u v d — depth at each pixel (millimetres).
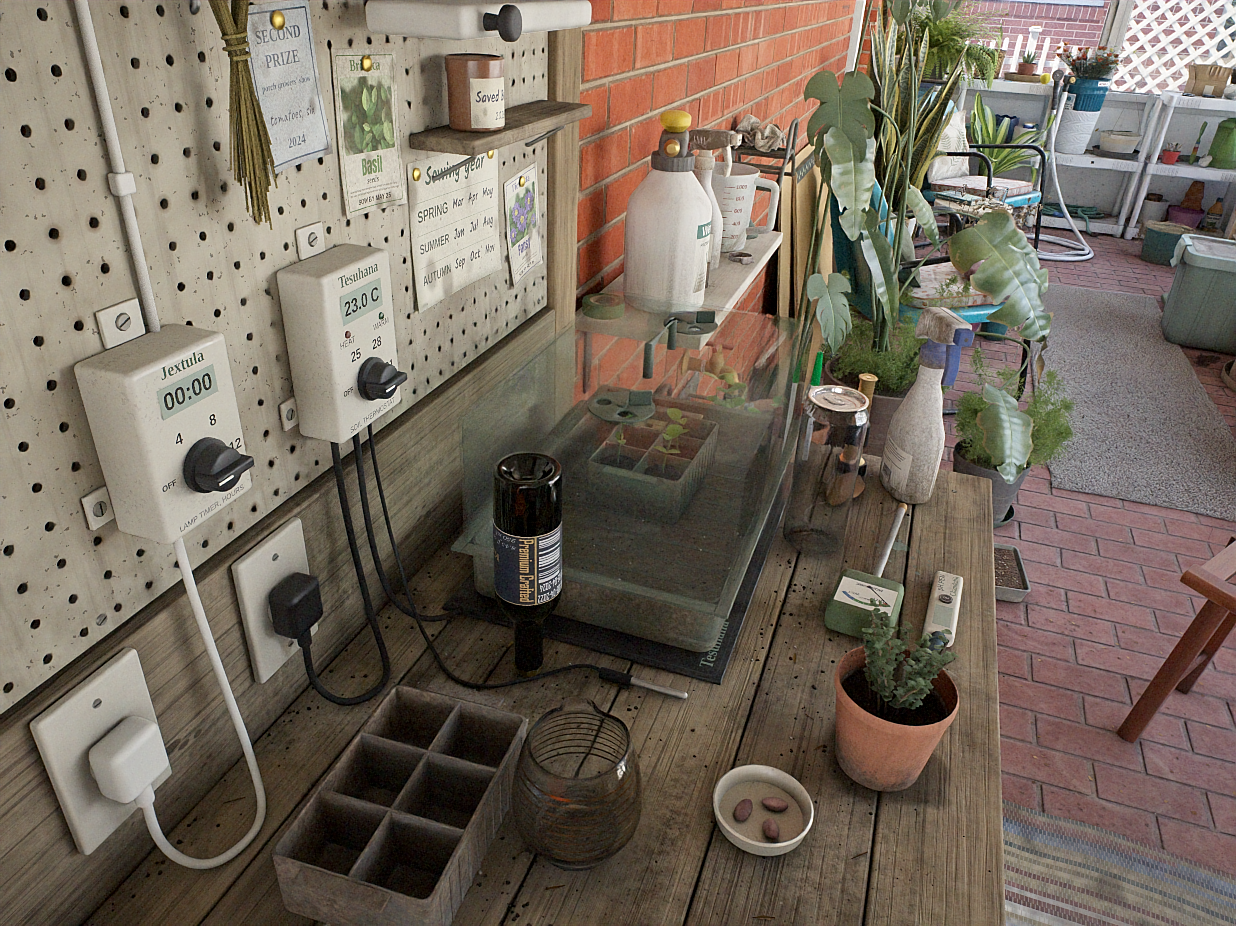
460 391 903
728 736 715
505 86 886
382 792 648
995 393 2367
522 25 690
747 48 2022
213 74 534
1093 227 5881
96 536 569
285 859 539
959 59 3968
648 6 1345
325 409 660
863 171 2188
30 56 427
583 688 755
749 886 599
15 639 484
